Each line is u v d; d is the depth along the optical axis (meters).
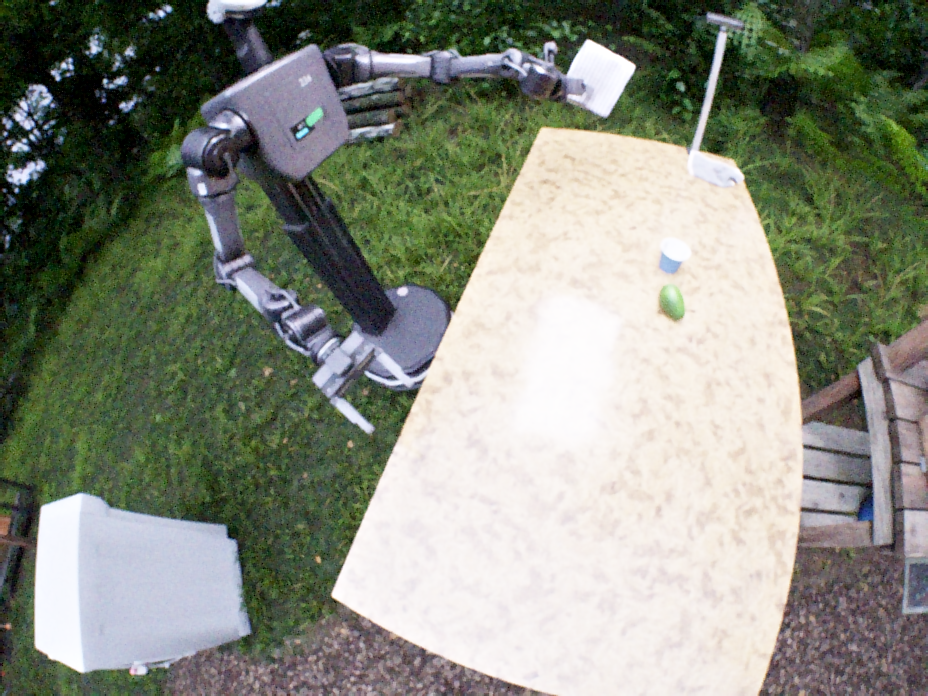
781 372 0.504
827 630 0.504
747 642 0.274
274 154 0.550
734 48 1.532
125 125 5.551
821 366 1.124
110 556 0.582
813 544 0.522
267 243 2.581
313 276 2.159
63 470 1.731
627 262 0.728
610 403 0.566
